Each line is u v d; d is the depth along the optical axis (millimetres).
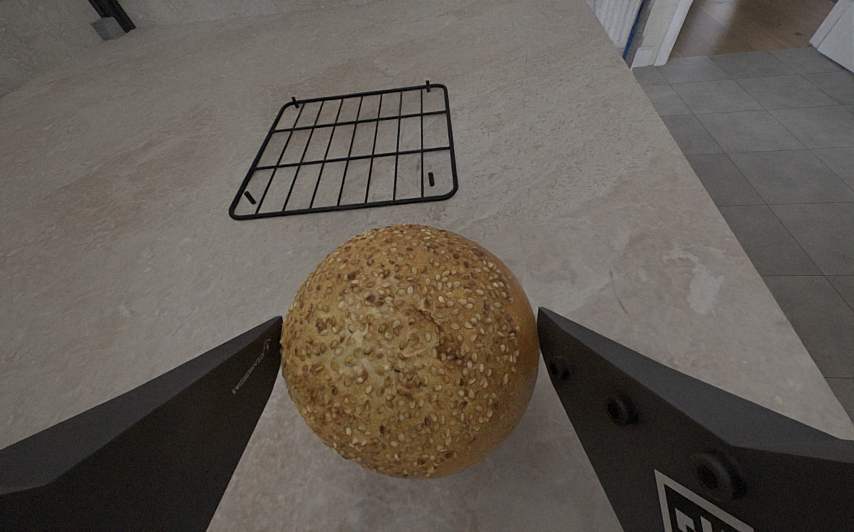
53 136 376
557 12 448
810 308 909
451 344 77
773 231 1077
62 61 542
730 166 1282
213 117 363
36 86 487
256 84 406
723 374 149
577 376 78
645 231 204
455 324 77
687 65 1795
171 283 219
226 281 215
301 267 215
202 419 64
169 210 268
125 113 394
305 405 79
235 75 431
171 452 57
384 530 128
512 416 84
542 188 237
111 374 182
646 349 160
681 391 57
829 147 1289
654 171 236
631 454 63
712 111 1514
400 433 73
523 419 147
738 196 1184
